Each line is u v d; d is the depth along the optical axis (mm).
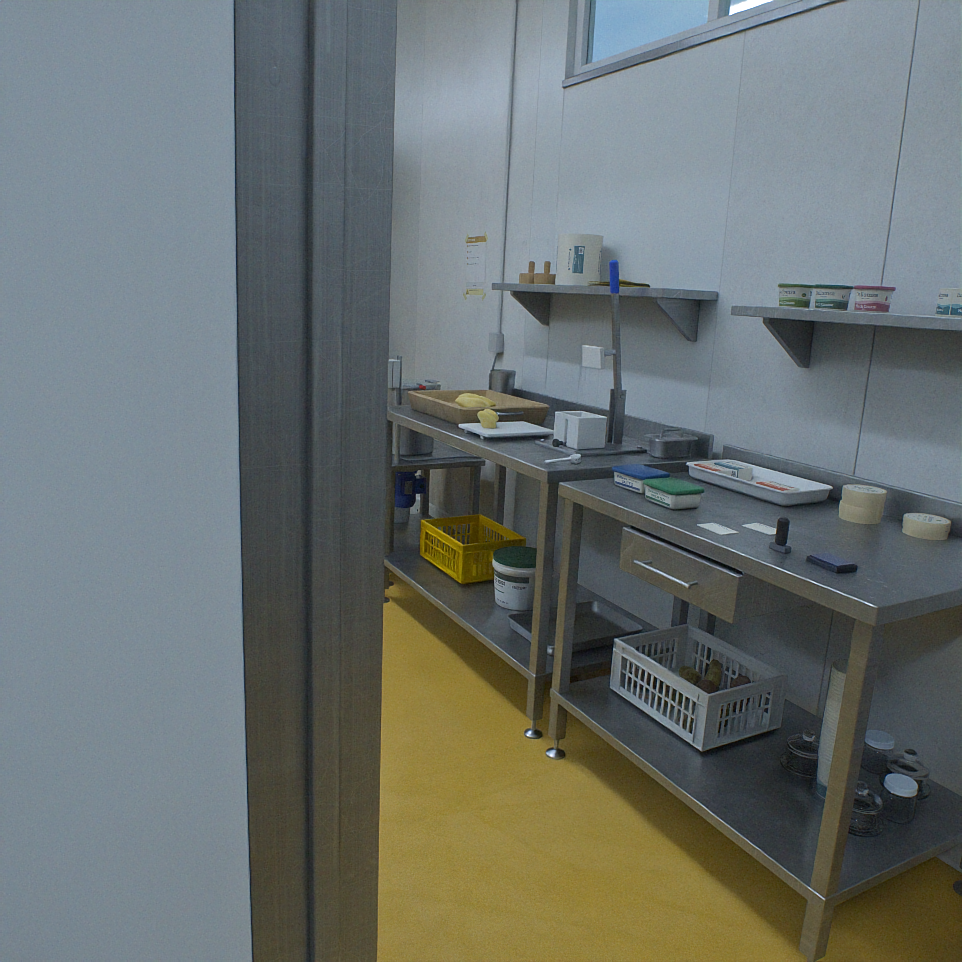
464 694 2903
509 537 3548
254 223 519
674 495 2097
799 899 1960
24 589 450
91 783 492
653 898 1945
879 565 1733
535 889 1959
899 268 2148
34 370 430
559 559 3657
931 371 2092
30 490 441
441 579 3402
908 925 1885
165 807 520
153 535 480
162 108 434
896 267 2156
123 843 511
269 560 573
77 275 431
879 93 2158
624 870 2039
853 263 2268
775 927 1867
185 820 529
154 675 498
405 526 4346
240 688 529
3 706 457
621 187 3111
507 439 2897
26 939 492
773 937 1836
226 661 520
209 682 518
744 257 2610
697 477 2469
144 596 485
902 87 2100
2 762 463
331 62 508
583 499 2269
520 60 3651
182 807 526
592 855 2090
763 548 1816
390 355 5165
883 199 2173
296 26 505
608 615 3054
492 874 2003
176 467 479
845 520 2092
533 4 3531
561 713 2497
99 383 448
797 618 2524
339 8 503
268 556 572
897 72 2109
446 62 4259
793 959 1774
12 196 408
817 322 2386
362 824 659
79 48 408
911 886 2017
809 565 1711
